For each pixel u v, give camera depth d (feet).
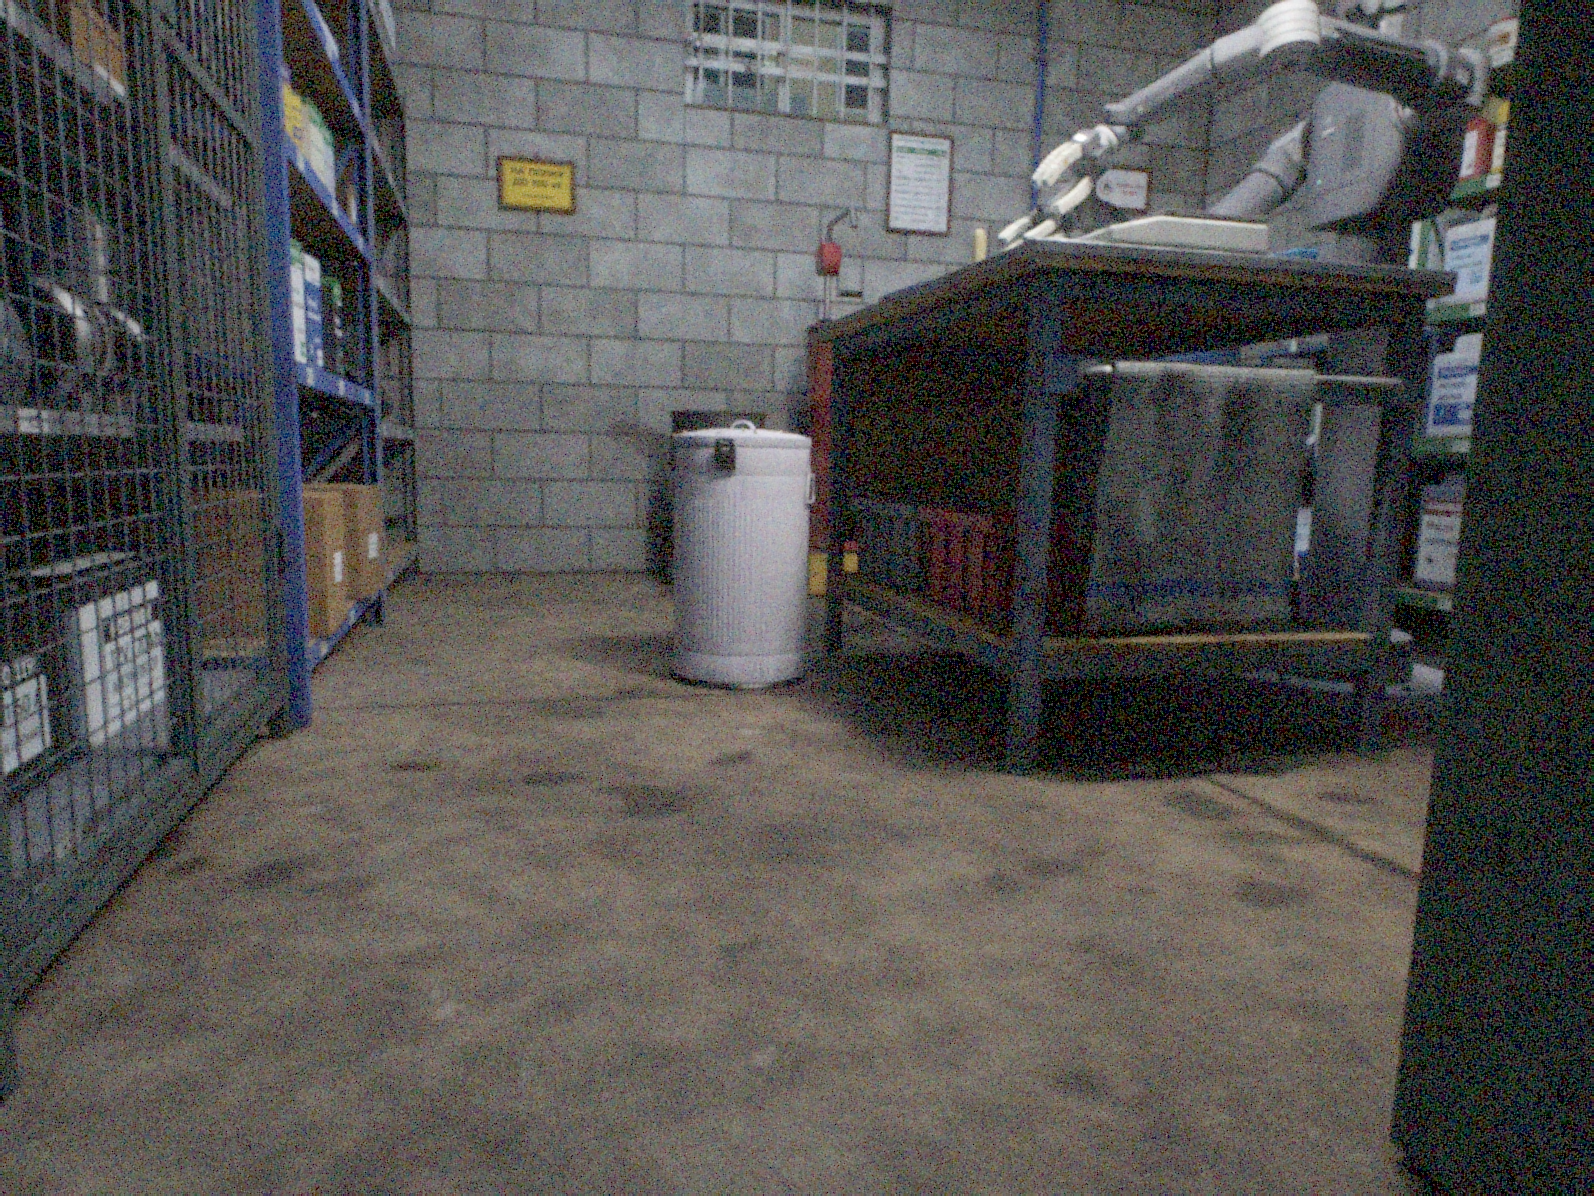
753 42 14.723
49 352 4.148
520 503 14.684
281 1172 2.514
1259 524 5.673
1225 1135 2.731
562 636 9.910
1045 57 15.453
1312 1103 2.877
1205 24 16.161
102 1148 2.586
